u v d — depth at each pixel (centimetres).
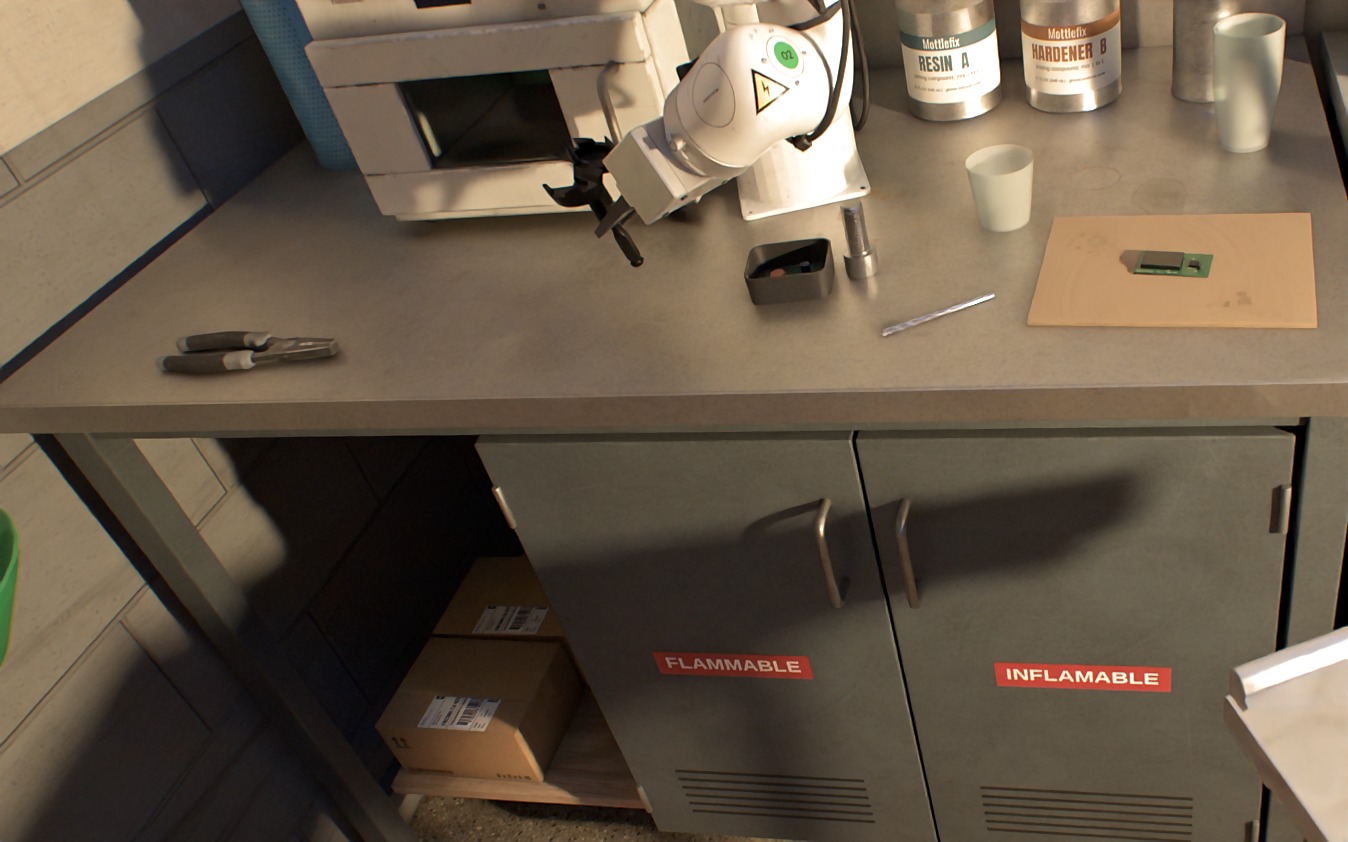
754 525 106.7
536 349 100.5
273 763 148.6
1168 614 105.6
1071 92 120.2
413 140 112.9
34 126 117.3
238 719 143.0
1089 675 112.7
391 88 109.6
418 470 178.2
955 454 97.3
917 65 121.9
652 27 104.6
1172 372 85.1
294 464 152.5
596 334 101.0
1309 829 53.9
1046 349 89.6
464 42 105.4
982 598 108.1
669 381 93.7
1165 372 85.2
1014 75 131.9
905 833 136.2
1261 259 94.3
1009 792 127.5
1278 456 92.0
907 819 134.2
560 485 107.4
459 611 166.7
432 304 109.6
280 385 102.0
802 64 80.2
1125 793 124.2
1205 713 113.6
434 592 182.0
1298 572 99.2
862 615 112.4
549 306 106.1
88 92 123.3
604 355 98.2
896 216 109.9
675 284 105.9
